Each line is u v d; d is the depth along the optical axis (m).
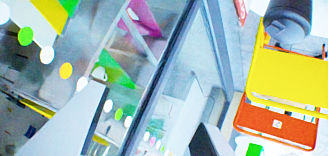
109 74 1.492
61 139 0.066
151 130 3.192
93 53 1.063
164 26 1.645
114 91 1.539
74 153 0.063
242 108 1.396
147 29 1.609
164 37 1.608
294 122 1.311
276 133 1.277
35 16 0.825
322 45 1.702
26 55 3.933
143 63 1.567
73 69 1.058
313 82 0.829
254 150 1.726
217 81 2.997
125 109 1.468
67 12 0.942
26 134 4.005
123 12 1.156
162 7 1.719
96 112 0.089
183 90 2.877
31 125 4.133
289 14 0.420
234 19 1.911
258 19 1.800
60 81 1.051
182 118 2.894
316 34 0.610
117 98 1.513
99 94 0.102
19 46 4.085
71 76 1.045
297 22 0.419
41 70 1.111
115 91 1.537
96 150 2.764
